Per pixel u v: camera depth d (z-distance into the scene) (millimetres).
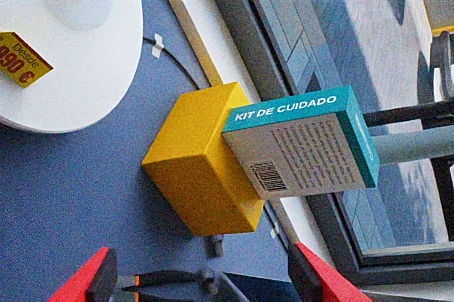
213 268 786
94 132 609
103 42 563
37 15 482
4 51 425
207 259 775
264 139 647
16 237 491
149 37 726
